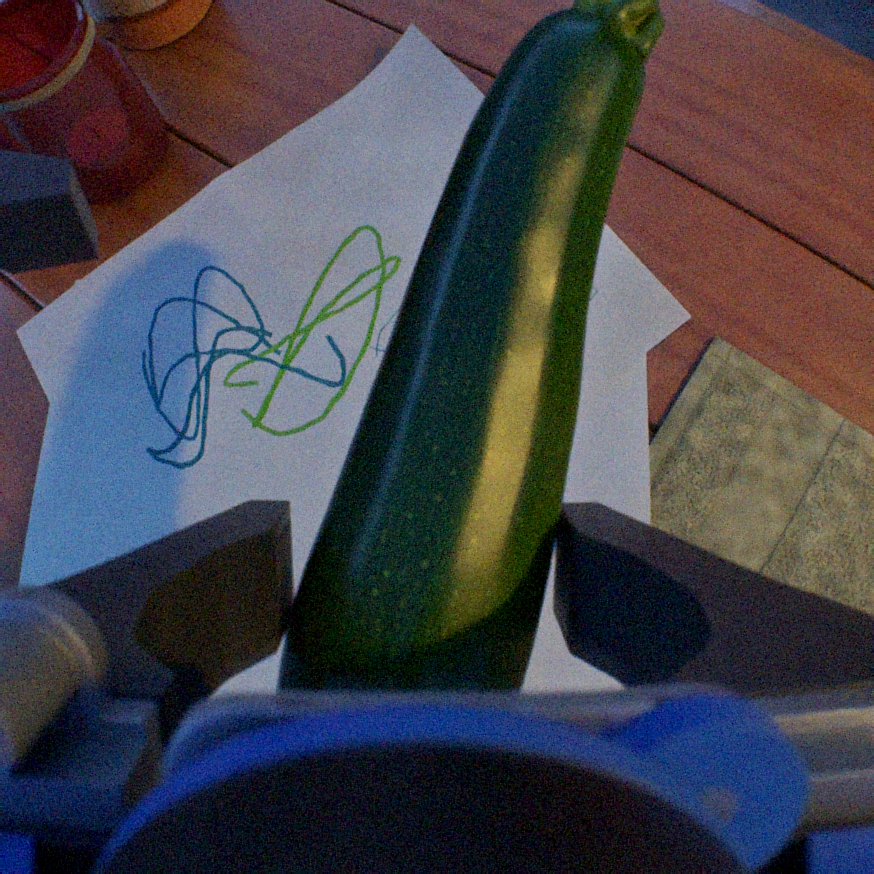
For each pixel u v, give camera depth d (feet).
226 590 0.394
